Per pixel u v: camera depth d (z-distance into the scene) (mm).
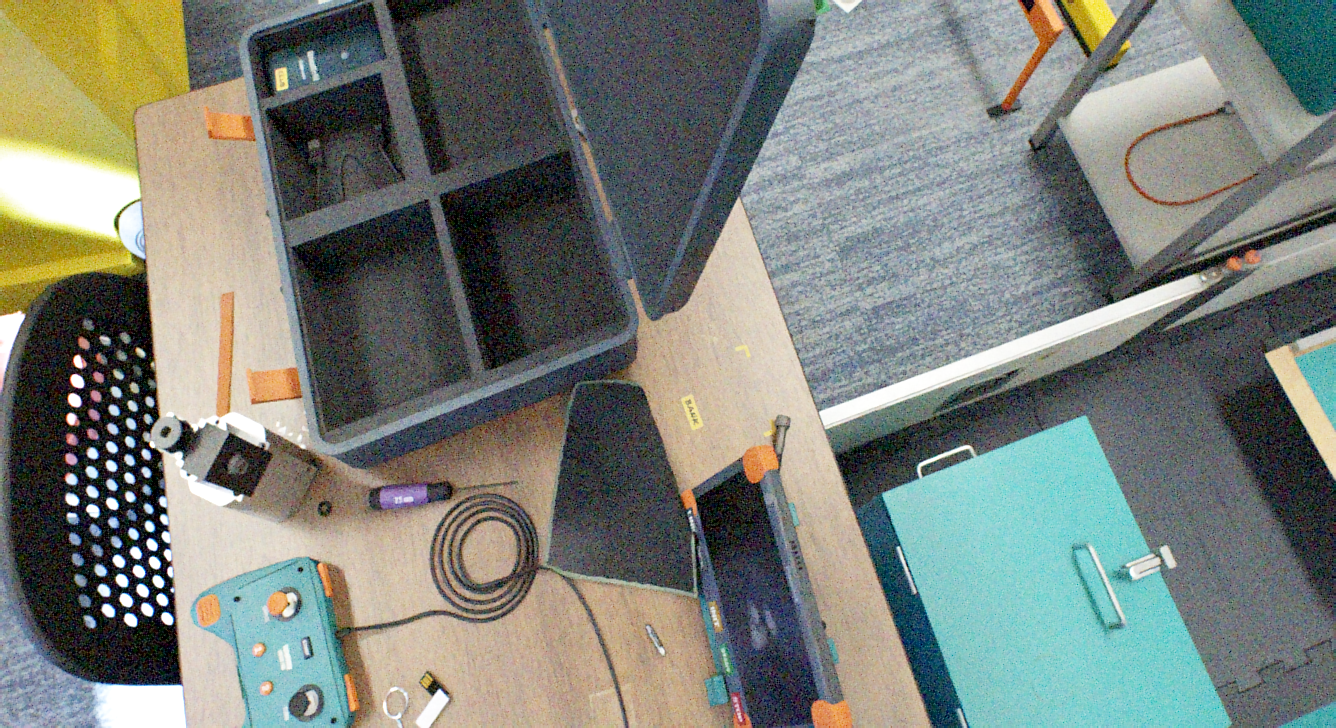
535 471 735
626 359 730
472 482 731
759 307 788
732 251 808
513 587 699
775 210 1666
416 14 837
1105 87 1767
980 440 1497
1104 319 1262
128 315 834
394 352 747
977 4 1841
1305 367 1376
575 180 794
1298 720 1340
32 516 689
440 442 744
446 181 737
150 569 790
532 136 788
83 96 1207
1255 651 1377
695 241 557
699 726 665
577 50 771
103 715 1351
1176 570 1420
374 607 696
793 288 1608
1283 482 1472
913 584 970
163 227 816
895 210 1666
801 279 1615
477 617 693
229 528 718
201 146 847
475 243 784
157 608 776
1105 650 941
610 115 723
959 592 962
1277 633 1386
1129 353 1553
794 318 1587
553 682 676
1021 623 951
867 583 703
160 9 1514
